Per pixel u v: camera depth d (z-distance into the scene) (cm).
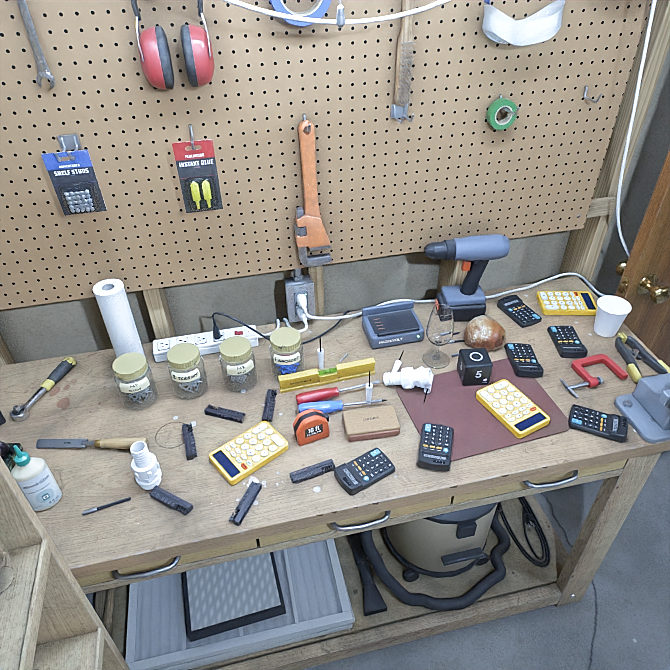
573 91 128.7
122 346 131.5
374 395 133.0
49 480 108.4
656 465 224.0
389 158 128.5
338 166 126.9
